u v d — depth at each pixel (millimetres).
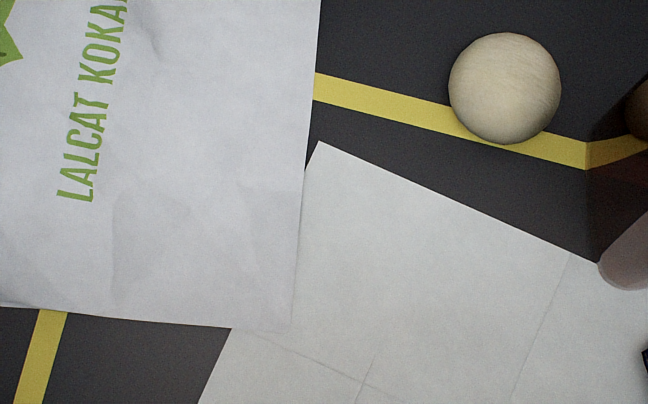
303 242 594
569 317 588
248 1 602
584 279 591
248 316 583
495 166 601
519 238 594
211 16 605
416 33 613
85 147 581
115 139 590
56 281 575
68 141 577
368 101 607
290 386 582
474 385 582
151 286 582
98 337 586
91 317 588
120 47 589
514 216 597
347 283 590
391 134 604
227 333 587
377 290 590
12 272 566
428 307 588
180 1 614
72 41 583
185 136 601
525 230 596
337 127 604
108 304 580
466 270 592
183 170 594
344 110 606
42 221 571
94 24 586
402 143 603
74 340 586
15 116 576
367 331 586
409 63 610
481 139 603
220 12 604
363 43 612
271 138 597
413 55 611
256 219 585
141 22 600
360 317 588
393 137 604
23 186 569
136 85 596
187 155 597
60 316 587
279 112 604
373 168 600
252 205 586
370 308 588
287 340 585
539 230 596
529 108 568
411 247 594
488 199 598
